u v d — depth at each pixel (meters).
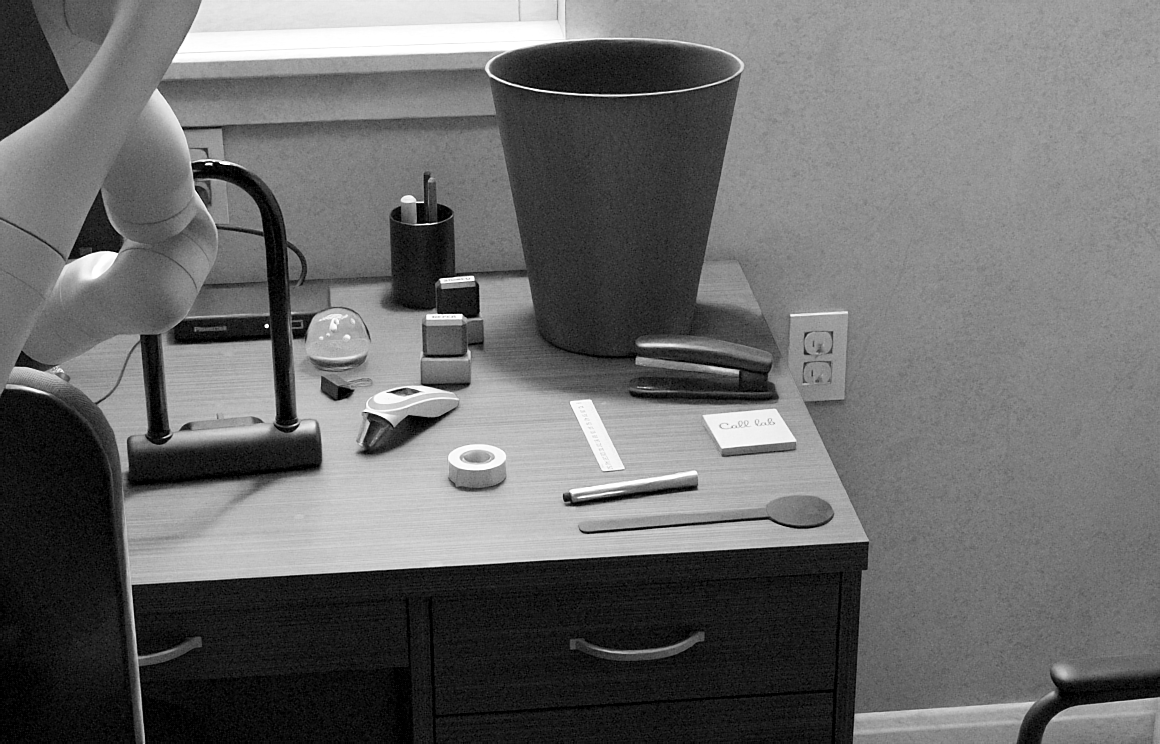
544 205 2.520
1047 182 2.844
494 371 2.549
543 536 2.216
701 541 2.207
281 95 2.680
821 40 2.738
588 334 2.571
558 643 2.237
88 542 1.893
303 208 2.748
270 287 2.269
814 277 2.860
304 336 2.633
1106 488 3.029
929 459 2.981
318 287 2.681
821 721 2.308
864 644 3.082
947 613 3.078
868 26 2.738
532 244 2.562
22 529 1.876
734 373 2.482
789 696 2.291
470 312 2.598
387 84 2.689
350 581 2.161
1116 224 2.878
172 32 1.657
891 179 2.819
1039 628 3.104
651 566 2.191
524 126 2.487
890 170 2.814
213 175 2.209
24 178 1.596
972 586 3.065
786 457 2.364
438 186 2.756
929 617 3.077
